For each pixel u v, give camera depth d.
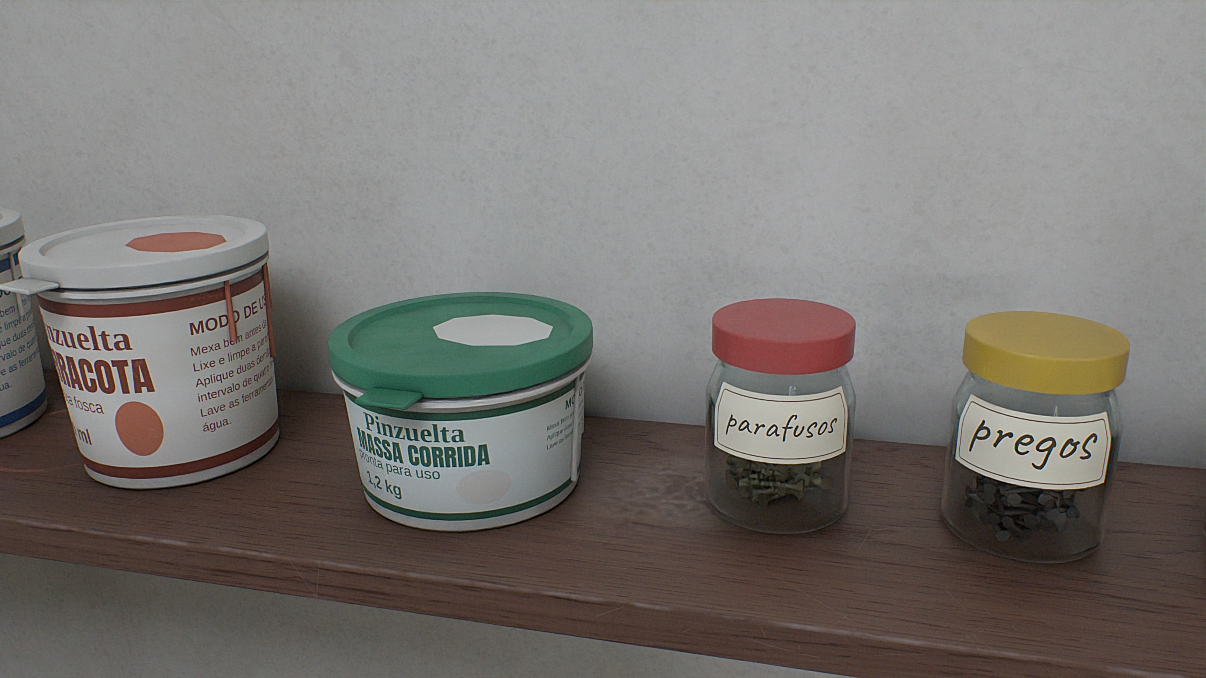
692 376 0.584
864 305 0.543
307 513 0.488
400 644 0.714
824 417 0.437
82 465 0.546
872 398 0.560
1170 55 0.465
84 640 0.802
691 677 0.657
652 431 0.572
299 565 0.449
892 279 0.534
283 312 0.644
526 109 0.556
